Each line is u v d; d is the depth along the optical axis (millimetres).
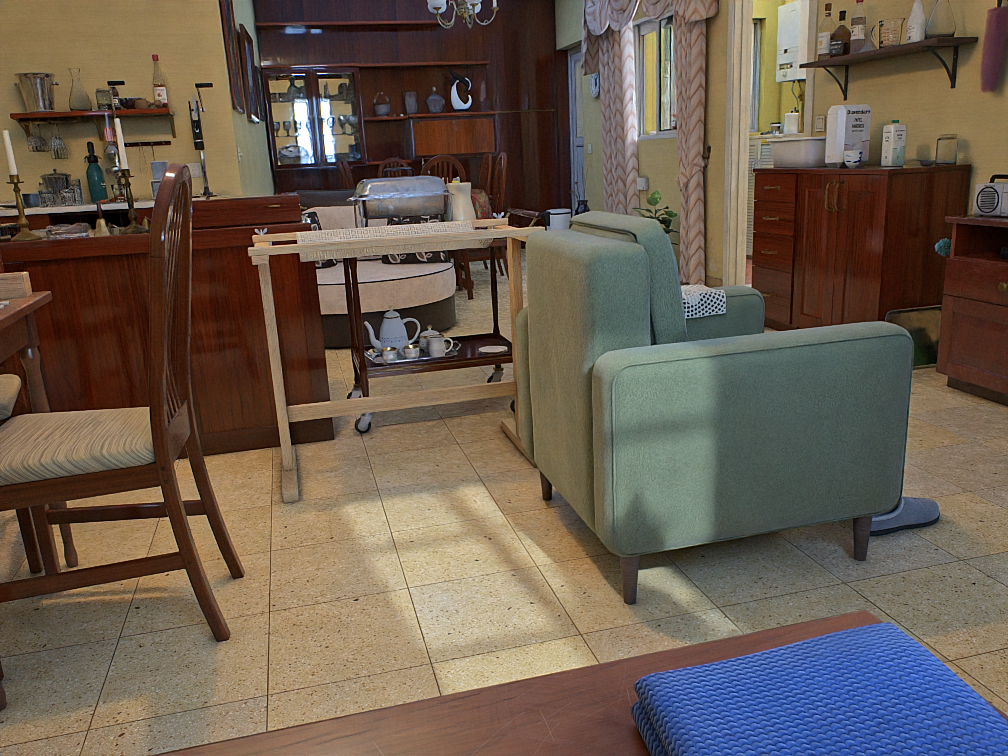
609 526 1834
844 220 3901
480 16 8517
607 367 1753
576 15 8115
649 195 6965
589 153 8195
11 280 2026
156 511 2087
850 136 4009
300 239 2758
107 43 4833
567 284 1915
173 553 1811
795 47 6798
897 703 319
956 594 1905
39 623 1978
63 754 1526
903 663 342
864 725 310
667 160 6570
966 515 2293
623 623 1856
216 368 3015
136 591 2106
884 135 3837
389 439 3154
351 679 1704
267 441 3117
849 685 333
